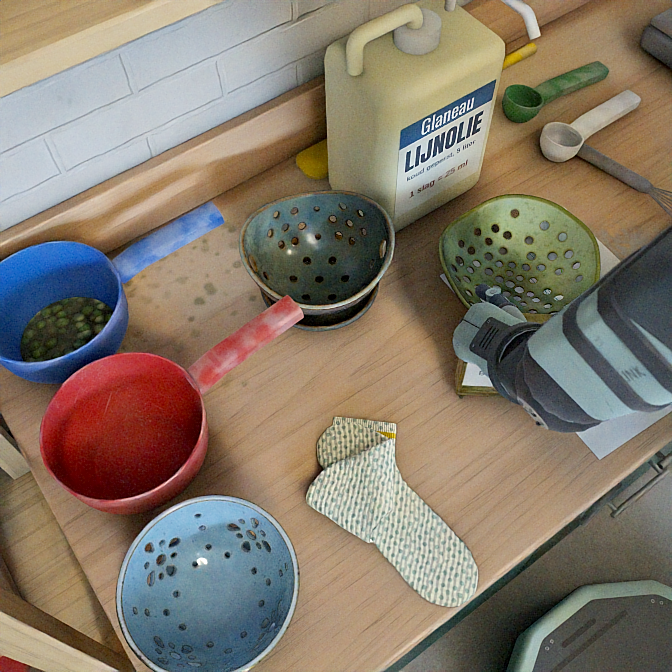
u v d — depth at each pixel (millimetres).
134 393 837
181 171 953
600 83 1136
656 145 1066
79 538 782
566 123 1092
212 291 945
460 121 875
